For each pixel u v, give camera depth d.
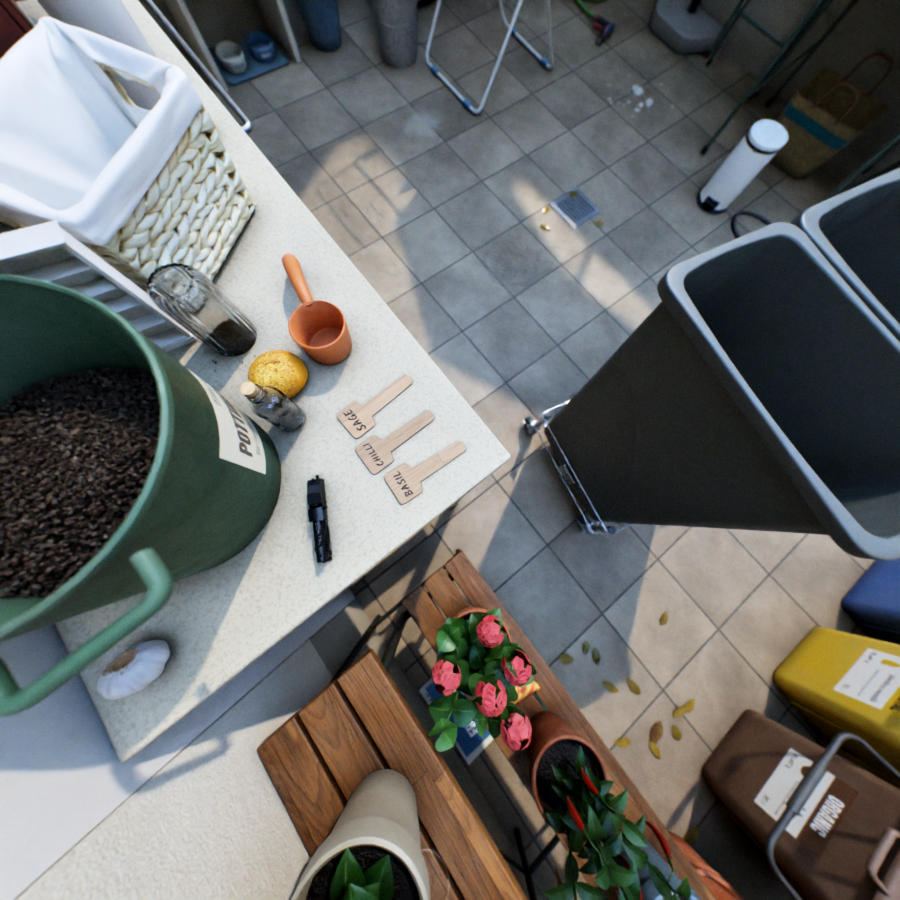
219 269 0.473
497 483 1.289
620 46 1.952
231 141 0.529
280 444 0.416
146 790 0.348
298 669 0.656
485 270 1.533
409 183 1.632
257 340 0.449
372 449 0.418
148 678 0.322
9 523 0.268
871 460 0.551
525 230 1.602
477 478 0.419
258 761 0.465
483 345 1.436
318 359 0.426
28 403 0.293
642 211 1.671
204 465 0.252
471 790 0.992
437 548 1.217
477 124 1.752
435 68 1.797
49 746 0.312
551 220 1.626
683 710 1.128
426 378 0.449
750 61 1.929
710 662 1.174
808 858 0.809
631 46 1.956
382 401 0.435
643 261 1.595
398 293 1.477
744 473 0.520
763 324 0.609
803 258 0.525
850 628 1.230
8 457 0.279
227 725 0.459
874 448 0.542
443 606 0.766
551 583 1.209
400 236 1.553
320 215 1.556
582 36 1.955
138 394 0.299
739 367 0.678
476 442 0.431
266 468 0.362
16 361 0.282
